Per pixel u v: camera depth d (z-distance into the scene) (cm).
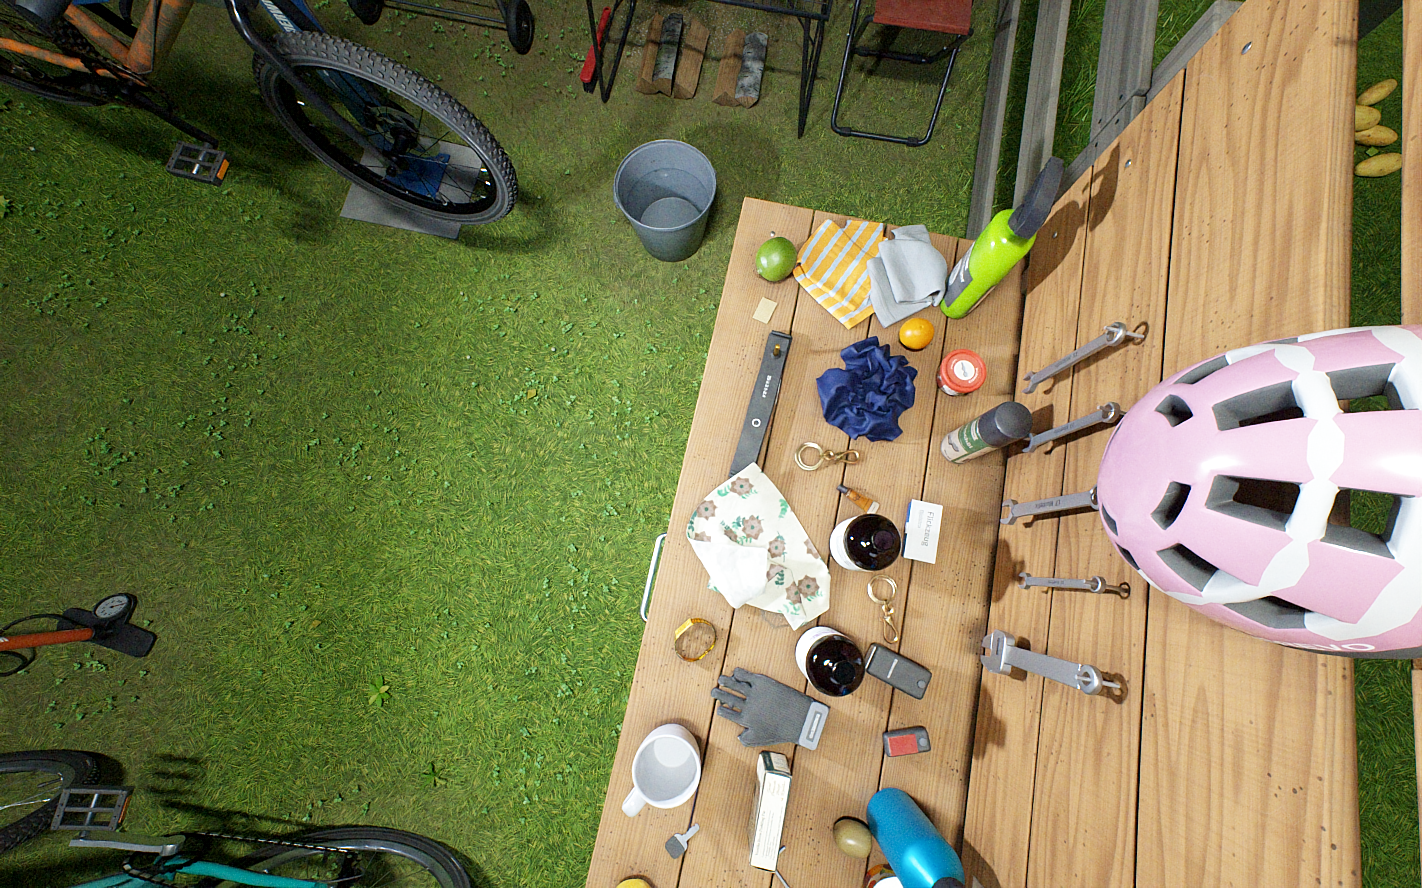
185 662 158.2
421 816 150.0
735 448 87.8
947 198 185.8
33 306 179.7
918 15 149.5
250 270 182.0
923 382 89.7
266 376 174.9
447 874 138.0
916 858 61.8
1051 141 130.1
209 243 184.0
